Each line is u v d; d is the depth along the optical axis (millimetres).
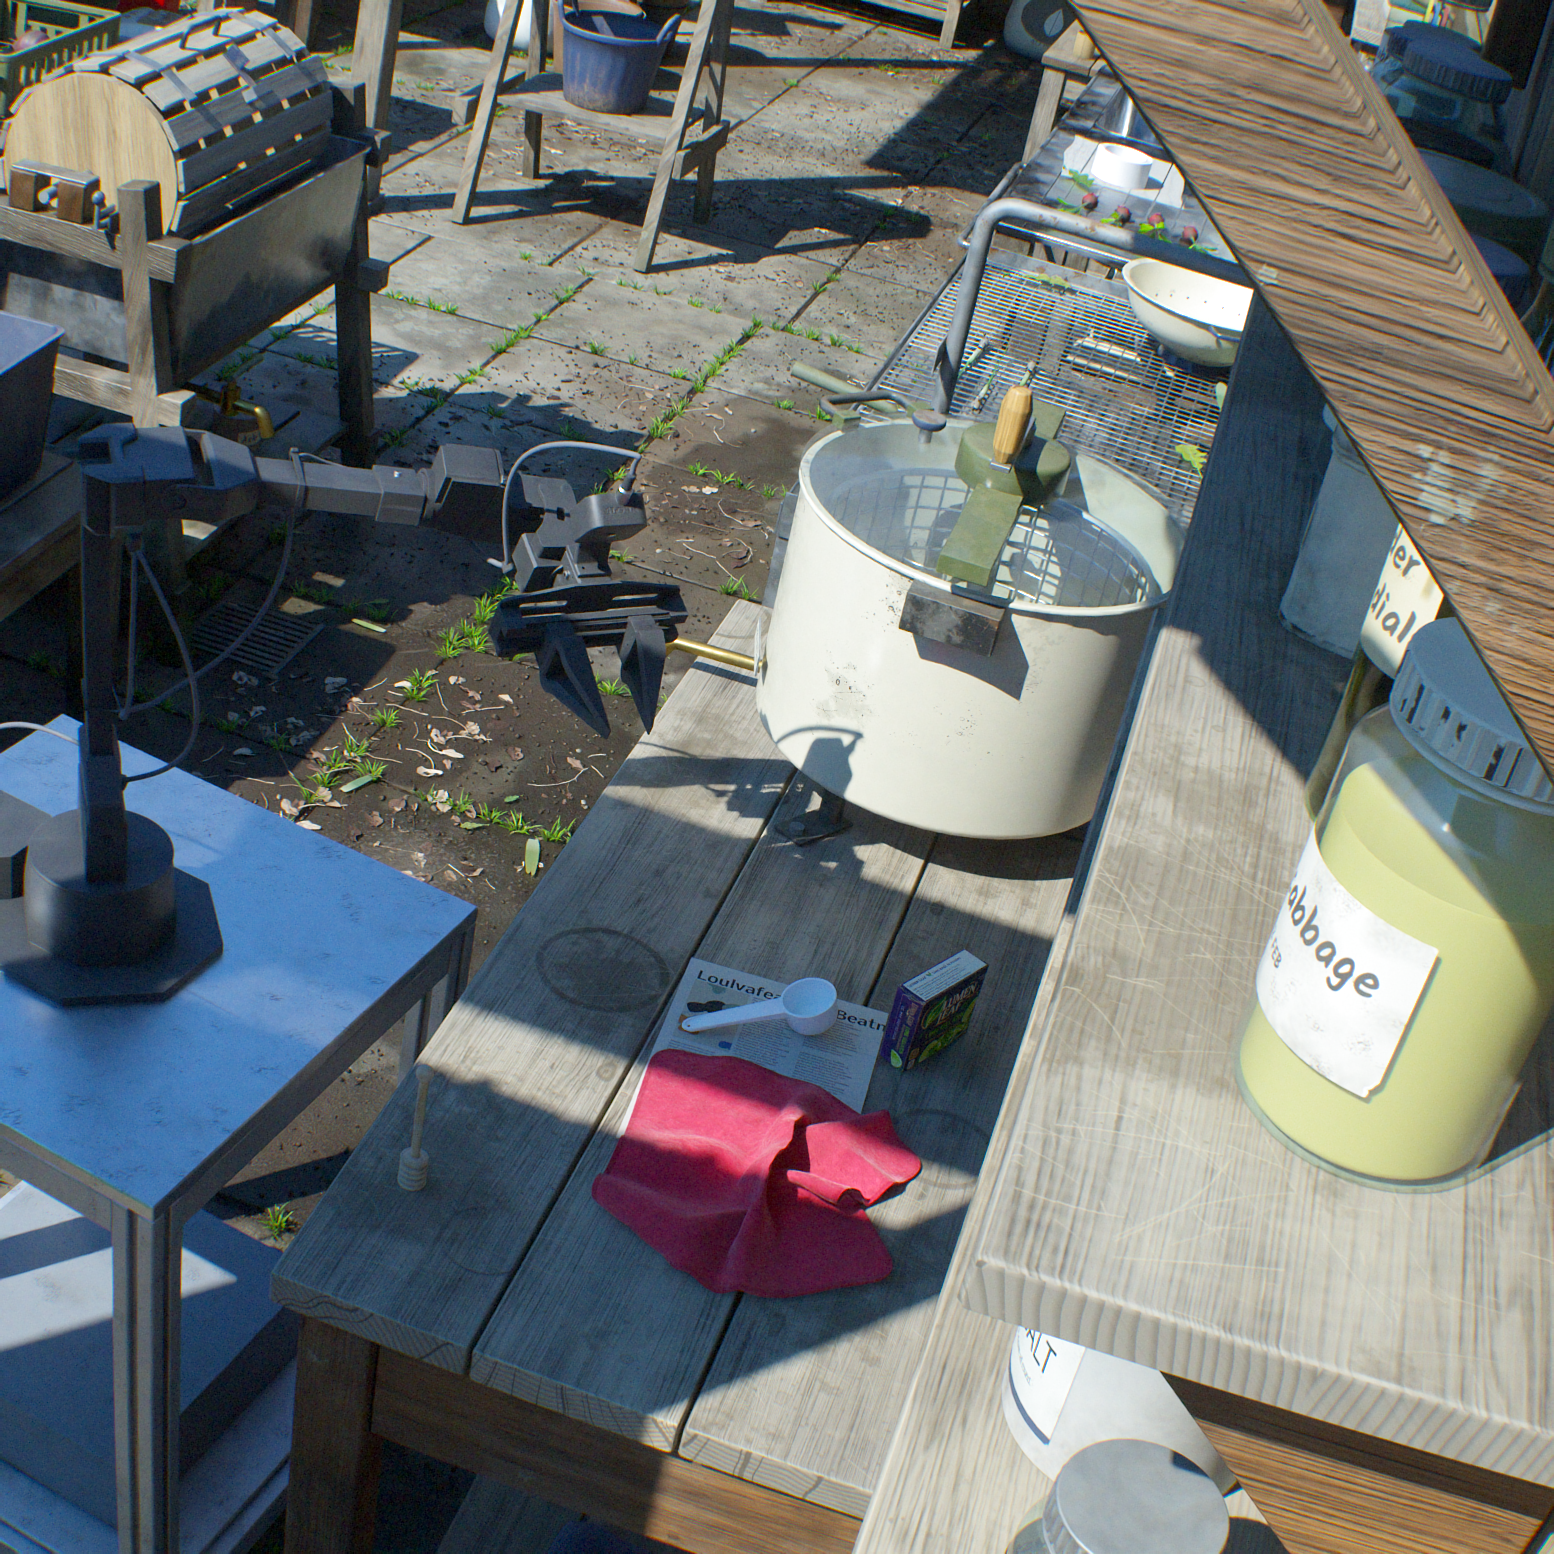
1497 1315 586
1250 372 1192
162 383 3291
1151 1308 567
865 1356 1481
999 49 8395
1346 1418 565
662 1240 1519
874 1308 1522
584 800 3426
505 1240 1510
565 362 4870
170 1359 1698
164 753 3318
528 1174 1570
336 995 1821
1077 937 705
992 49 8369
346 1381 1486
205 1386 2012
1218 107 368
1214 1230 597
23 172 3161
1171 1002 684
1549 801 555
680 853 1944
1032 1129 620
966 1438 909
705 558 4194
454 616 3832
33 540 2945
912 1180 1642
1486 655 402
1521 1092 677
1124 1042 662
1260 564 976
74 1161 1596
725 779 2058
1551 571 390
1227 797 797
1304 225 373
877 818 2051
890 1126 1671
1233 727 842
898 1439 903
